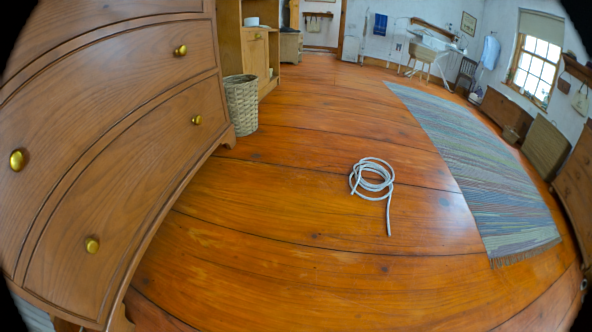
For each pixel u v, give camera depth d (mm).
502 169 697
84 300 97
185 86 377
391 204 523
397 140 810
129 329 175
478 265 326
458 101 1895
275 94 1200
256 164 642
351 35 2511
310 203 524
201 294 312
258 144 734
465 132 1017
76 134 124
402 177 615
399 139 819
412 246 413
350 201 531
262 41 879
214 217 472
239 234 440
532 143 825
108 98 175
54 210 83
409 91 1621
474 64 1934
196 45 361
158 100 302
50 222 71
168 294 292
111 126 196
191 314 271
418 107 1239
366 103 1155
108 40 123
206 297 309
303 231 456
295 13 2109
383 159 690
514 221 405
